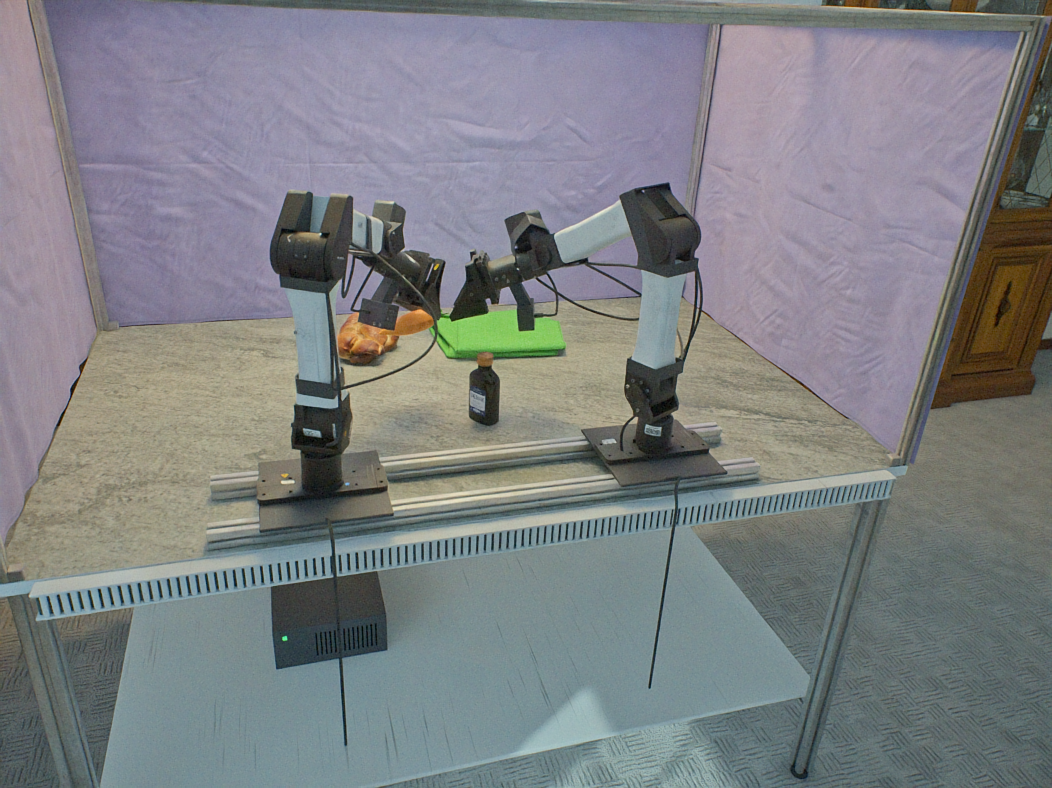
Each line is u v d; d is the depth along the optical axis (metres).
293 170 1.917
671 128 2.131
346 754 1.639
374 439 1.533
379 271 1.462
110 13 1.688
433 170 2.007
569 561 2.216
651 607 2.065
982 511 2.955
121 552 1.207
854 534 1.629
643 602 2.080
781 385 1.825
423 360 1.863
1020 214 3.458
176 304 1.973
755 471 1.459
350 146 1.927
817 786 1.896
